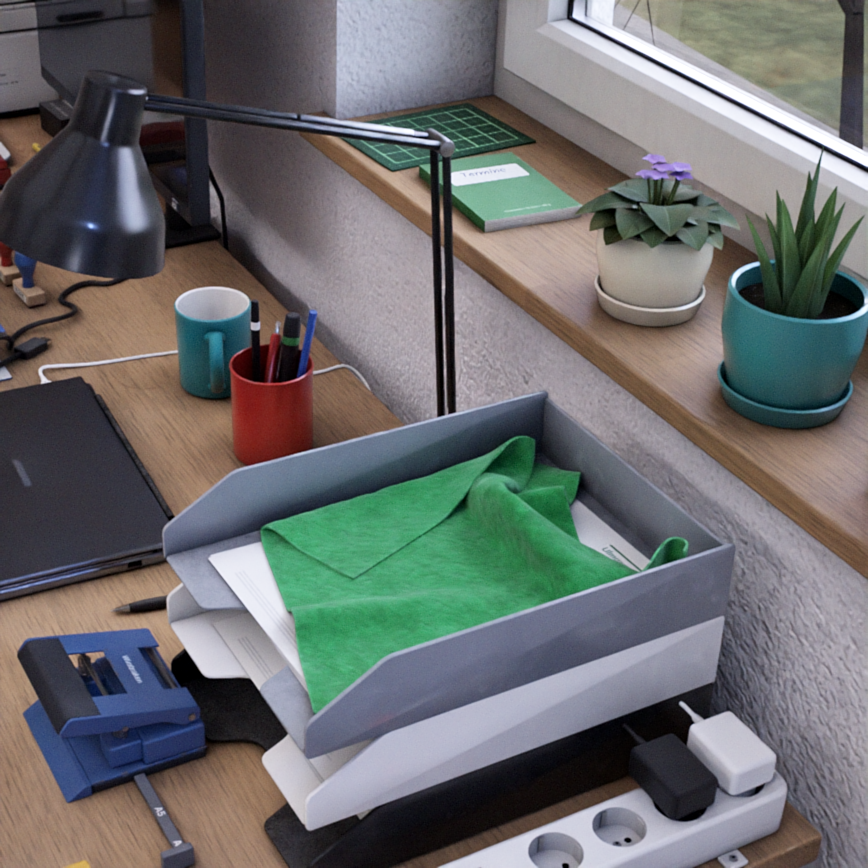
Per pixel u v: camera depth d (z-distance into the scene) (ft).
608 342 4.380
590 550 3.966
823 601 3.949
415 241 5.449
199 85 5.485
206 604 3.863
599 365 4.391
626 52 5.280
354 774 3.523
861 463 3.893
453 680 3.538
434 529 4.139
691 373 4.248
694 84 5.028
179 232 6.657
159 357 5.796
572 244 4.917
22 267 6.035
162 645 4.411
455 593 3.884
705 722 3.872
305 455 4.101
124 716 3.854
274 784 3.968
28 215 3.907
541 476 4.369
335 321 6.205
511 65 5.766
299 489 4.144
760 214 4.739
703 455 4.256
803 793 4.206
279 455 5.143
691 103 4.931
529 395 4.394
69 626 4.466
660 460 4.442
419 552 4.048
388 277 5.700
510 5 5.679
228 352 5.461
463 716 3.612
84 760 3.963
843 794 4.055
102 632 4.139
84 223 3.897
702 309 4.571
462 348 5.327
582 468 4.331
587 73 5.357
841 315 4.001
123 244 3.953
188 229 6.685
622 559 4.058
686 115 4.940
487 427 4.368
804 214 3.864
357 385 5.674
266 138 6.392
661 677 3.906
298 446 5.163
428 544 4.080
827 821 4.141
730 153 4.796
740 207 4.920
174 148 5.702
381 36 5.706
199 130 5.566
